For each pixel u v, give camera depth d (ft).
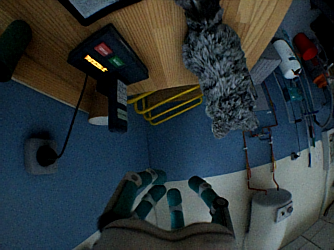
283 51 2.055
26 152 0.469
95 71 0.747
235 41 0.459
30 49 0.392
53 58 0.584
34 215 0.396
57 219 0.582
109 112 0.797
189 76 1.166
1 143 0.296
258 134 2.857
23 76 0.433
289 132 2.788
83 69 0.688
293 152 2.629
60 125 0.873
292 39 1.980
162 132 3.648
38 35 0.341
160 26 0.576
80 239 0.700
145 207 0.416
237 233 2.575
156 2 0.409
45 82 0.653
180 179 3.310
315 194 1.825
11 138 0.384
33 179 0.508
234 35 0.468
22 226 0.250
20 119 0.469
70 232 0.639
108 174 1.521
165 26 0.579
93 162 1.272
